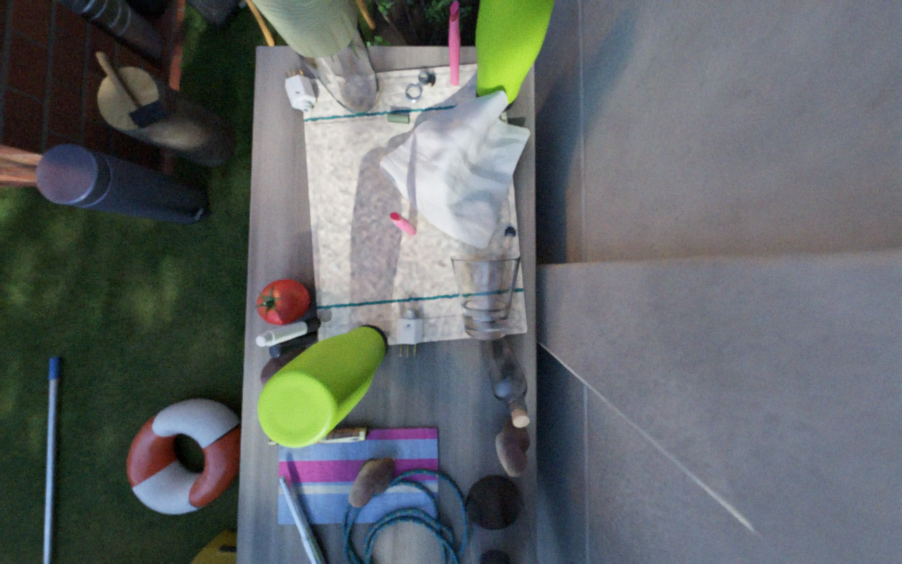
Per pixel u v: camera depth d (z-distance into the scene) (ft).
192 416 3.523
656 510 0.611
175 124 3.284
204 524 3.890
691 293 0.396
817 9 0.343
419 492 0.955
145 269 4.059
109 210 3.119
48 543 3.817
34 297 4.055
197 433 3.467
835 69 0.327
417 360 0.985
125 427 3.960
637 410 0.510
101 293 4.049
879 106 0.292
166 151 4.140
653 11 0.633
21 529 3.848
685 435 0.403
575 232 1.031
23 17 2.819
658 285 0.460
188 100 3.502
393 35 4.184
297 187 1.017
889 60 0.285
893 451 0.211
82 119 3.275
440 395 0.979
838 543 0.240
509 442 0.856
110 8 3.509
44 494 3.839
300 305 0.886
